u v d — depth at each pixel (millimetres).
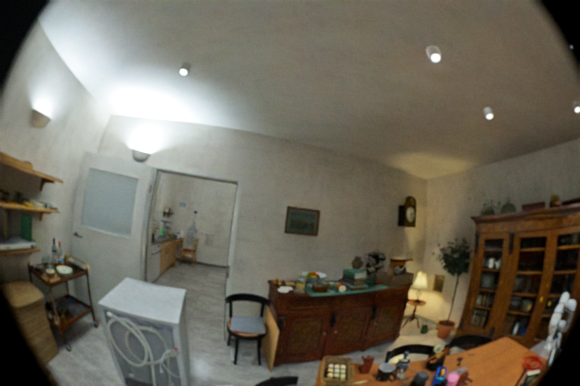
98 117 1475
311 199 2440
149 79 1235
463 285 1997
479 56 612
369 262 2434
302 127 2100
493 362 368
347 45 936
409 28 680
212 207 5685
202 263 5325
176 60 1073
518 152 1322
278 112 1839
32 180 529
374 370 746
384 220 2754
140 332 721
